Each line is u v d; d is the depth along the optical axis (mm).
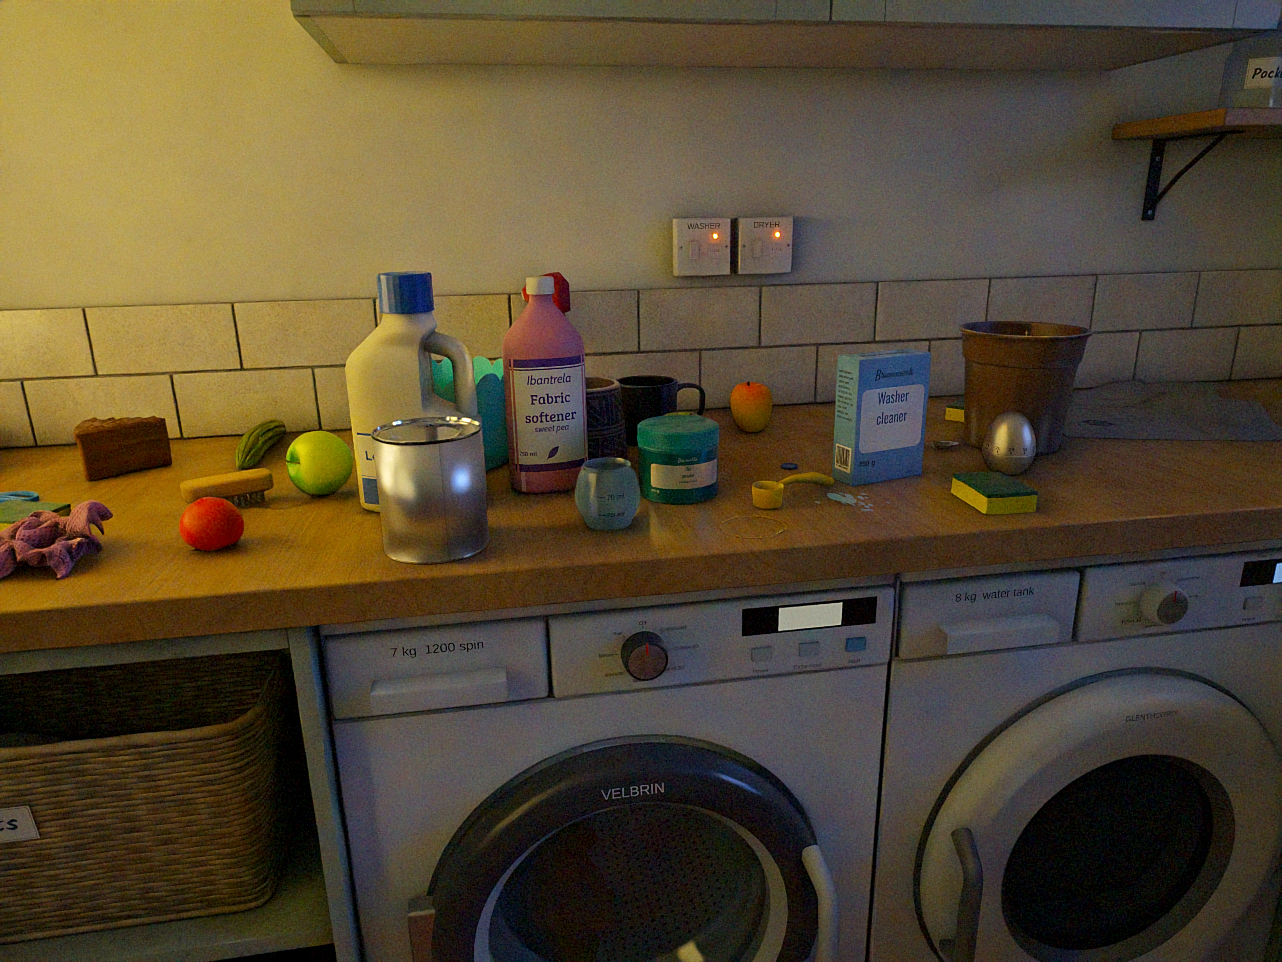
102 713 1208
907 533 866
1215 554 996
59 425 1262
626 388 1183
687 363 1397
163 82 1170
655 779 896
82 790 851
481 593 798
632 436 1202
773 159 1338
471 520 820
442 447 783
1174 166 1455
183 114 1184
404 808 905
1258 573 1002
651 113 1288
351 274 1280
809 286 1396
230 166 1212
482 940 931
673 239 1338
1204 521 915
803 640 923
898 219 1399
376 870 920
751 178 1340
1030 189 1423
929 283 1430
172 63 1165
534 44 1094
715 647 907
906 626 941
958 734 1002
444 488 793
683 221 1312
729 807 920
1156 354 1541
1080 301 1486
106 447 1096
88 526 826
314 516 948
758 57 1213
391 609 787
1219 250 1514
